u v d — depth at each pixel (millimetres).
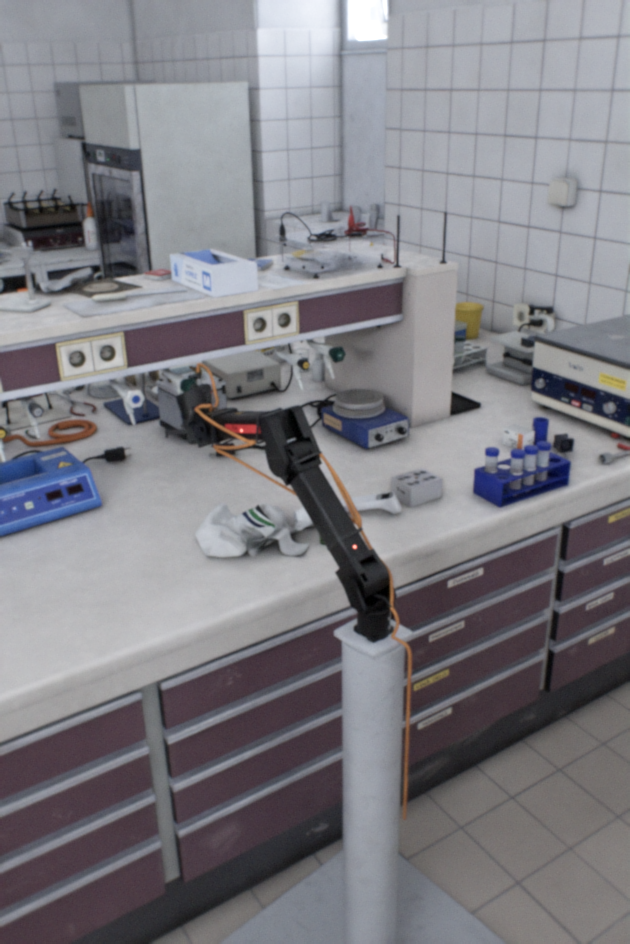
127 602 1693
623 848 2226
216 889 2071
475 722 2273
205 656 1666
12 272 4752
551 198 2920
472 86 3161
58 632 1606
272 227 4597
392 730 1617
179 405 1827
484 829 2291
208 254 2215
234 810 1876
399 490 2054
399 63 3458
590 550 2286
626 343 2435
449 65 3232
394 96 3531
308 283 2171
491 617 2150
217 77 4697
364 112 4507
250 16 4293
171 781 1773
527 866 2183
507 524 2016
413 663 2045
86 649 1556
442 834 2279
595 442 2360
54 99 5324
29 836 1604
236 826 1905
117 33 5397
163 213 4298
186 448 2384
